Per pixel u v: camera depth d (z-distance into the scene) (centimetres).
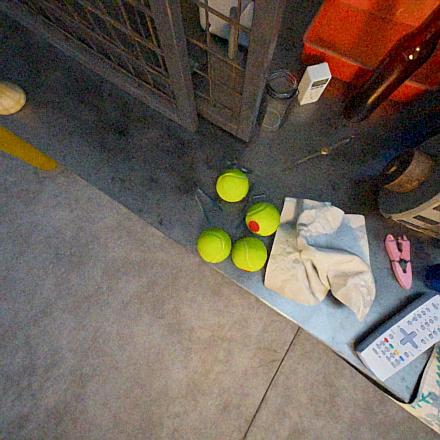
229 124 44.5
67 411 120.2
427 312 38.1
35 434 118.7
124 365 124.0
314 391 120.8
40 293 132.5
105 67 47.8
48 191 145.9
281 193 45.1
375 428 117.8
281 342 125.7
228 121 44.3
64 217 142.1
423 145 38.4
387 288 41.0
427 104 48.9
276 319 128.3
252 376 122.3
